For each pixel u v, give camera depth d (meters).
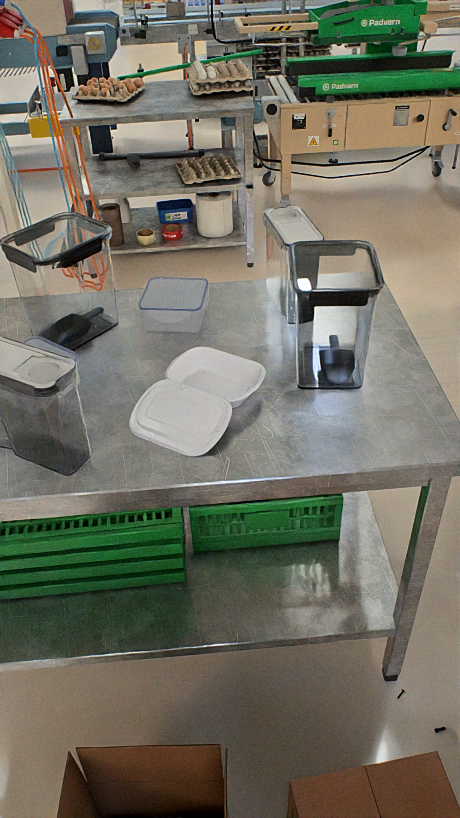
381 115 3.604
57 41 4.335
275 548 1.797
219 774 1.376
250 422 1.300
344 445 1.240
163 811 1.506
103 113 3.040
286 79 4.020
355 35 3.499
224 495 1.202
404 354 1.455
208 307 1.636
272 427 1.287
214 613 1.649
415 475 1.208
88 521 1.613
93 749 1.310
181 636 1.604
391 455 1.215
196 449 1.237
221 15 4.383
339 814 1.317
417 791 1.345
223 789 1.425
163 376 1.426
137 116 3.008
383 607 1.644
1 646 1.600
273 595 1.683
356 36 3.506
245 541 1.776
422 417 1.292
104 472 1.209
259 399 1.354
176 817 1.524
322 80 3.527
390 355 1.454
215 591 1.699
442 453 1.214
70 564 1.654
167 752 1.320
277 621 1.625
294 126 3.601
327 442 1.248
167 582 1.711
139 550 1.620
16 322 1.617
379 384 1.377
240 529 1.752
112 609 1.669
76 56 4.322
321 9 3.672
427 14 3.592
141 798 1.455
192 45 5.177
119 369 1.451
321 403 1.337
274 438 1.262
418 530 1.369
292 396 1.357
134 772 1.369
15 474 1.214
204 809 1.499
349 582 1.704
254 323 1.572
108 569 1.657
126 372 1.442
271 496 1.273
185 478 1.190
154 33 4.423
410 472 1.202
